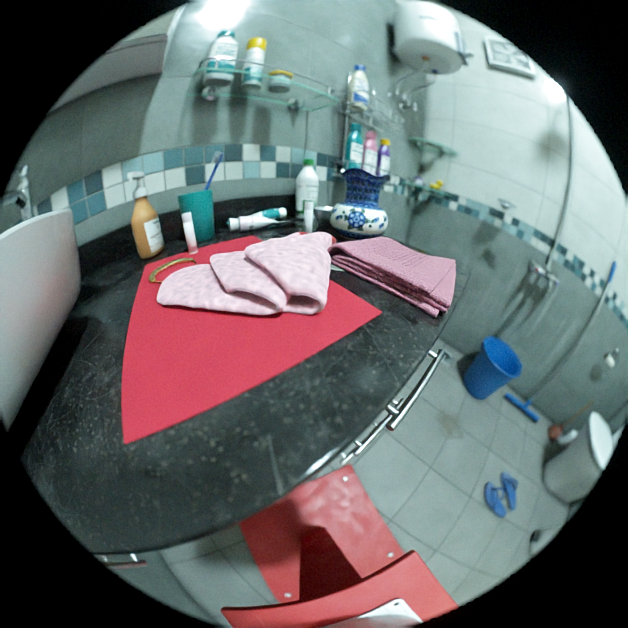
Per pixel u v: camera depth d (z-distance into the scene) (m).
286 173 0.459
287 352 0.118
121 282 0.186
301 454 0.069
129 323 0.123
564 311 0.429
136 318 0.130
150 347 0.107
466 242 0.866
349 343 0.128
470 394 0.831
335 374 0.107
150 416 0.068
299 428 0.080
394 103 0.485
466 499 0.368
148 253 0.248
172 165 0.263
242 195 0.419
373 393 0.097
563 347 0.446
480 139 0.492
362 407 0.090
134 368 0.090
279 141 0.385
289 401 0.092
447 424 0.708
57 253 0.054
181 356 0.106
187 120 0.216
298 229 0.390
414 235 1.130
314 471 0.064
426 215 1.002
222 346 0.117
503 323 0.806
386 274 0.187
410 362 0.115
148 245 0.241
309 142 0.435
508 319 0.772
